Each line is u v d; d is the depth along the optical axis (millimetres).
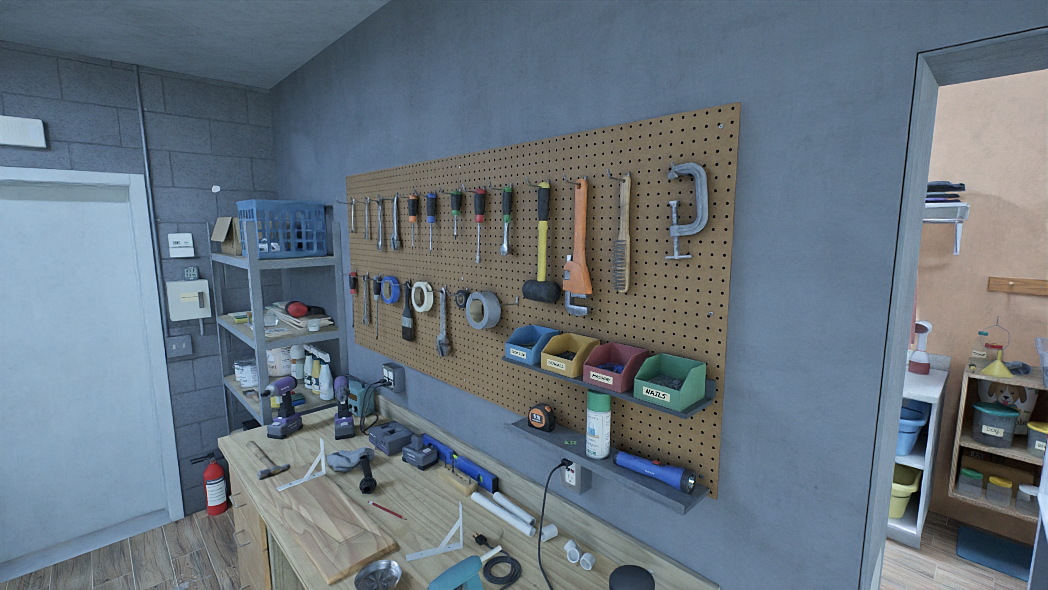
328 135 2318
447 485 1562
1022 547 2537
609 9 1071
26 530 2476
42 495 2505
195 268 2692
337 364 2542
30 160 2237
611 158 1077
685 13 943
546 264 1265
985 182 2552
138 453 2774
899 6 703
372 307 2089
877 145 739
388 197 1877
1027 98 2409
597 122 1127
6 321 2350
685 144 944
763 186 868
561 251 1221
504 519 1367
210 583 2297
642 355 1021
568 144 1167
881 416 772
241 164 2847
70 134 2322
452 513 1410
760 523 936
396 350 1961
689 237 958
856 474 806
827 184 794
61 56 2274
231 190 2824
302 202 2258
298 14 1881
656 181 1000
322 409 2359
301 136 2592
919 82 697
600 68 1105
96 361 2603
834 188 787
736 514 971
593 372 1023
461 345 1603
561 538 1297
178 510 2787
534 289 1226
